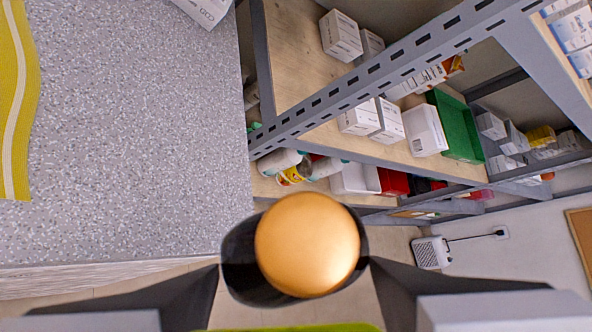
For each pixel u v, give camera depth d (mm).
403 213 2272
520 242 2289
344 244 106
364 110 782
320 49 829
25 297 974
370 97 544
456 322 76
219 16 569
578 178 2112
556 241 2155
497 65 1317
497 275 2363
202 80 558
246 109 1135
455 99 1304
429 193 1576
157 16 535
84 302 97
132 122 459
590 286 2020
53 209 371
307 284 102
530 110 1799
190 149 506
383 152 891
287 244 104
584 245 2050
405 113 1011
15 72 383
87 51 445
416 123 988
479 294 86
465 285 95
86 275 558
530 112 1826
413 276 108
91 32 456
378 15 969
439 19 441
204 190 502
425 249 2487
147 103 481
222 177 530
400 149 959
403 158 956
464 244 2535
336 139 766
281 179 1144
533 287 92
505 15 397
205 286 127
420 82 867
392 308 112
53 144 389
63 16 438
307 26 820
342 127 777
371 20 985
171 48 535
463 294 86
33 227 355
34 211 359
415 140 991
